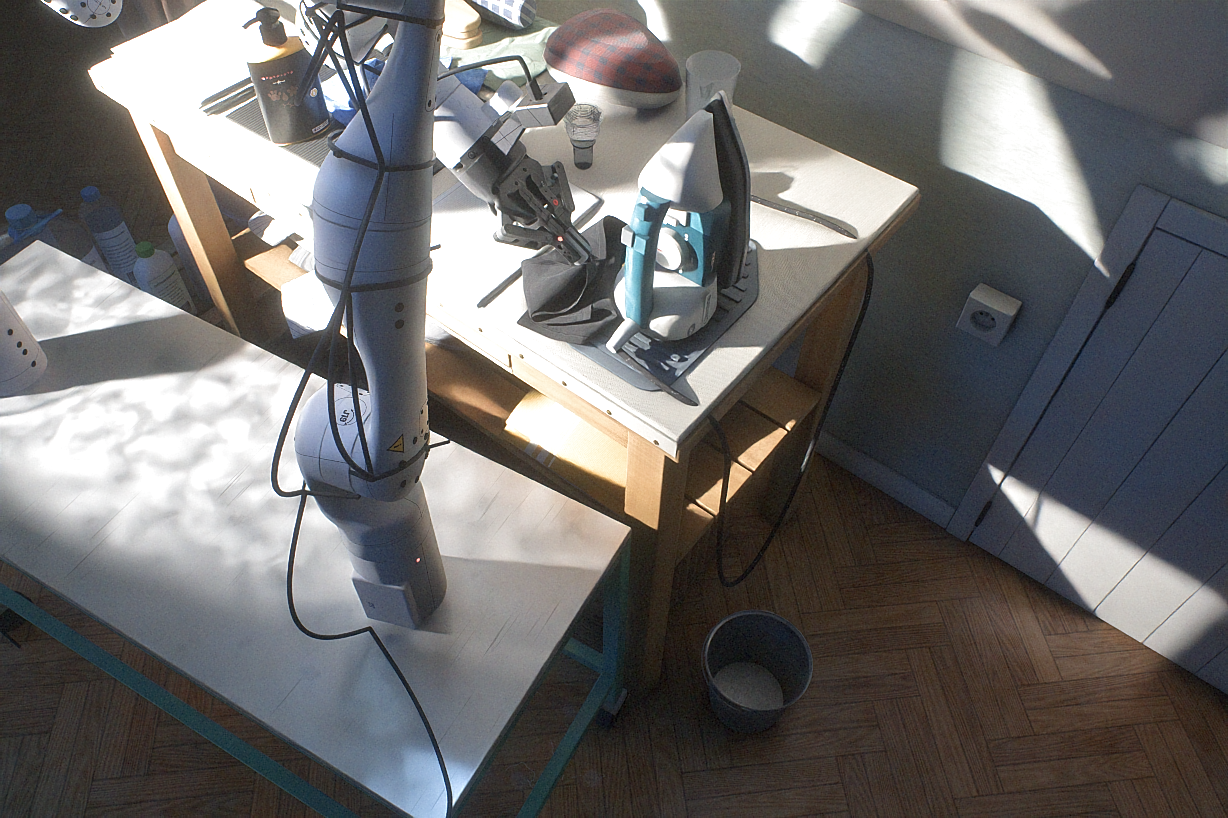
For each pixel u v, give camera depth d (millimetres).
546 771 1351
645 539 1216
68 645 1461
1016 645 1700
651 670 1556
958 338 1546
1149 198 1193
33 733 1575
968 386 1596
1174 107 1071
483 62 868
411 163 696
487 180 973
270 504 1153
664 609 1413
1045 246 1342
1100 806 1526
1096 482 1534
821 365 1483
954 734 1596
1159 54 960
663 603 1390
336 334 651
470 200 1211
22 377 1249
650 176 934
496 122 971
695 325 1051
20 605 1501
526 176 1011
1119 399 1408
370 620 1058
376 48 1442
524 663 1029
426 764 960
